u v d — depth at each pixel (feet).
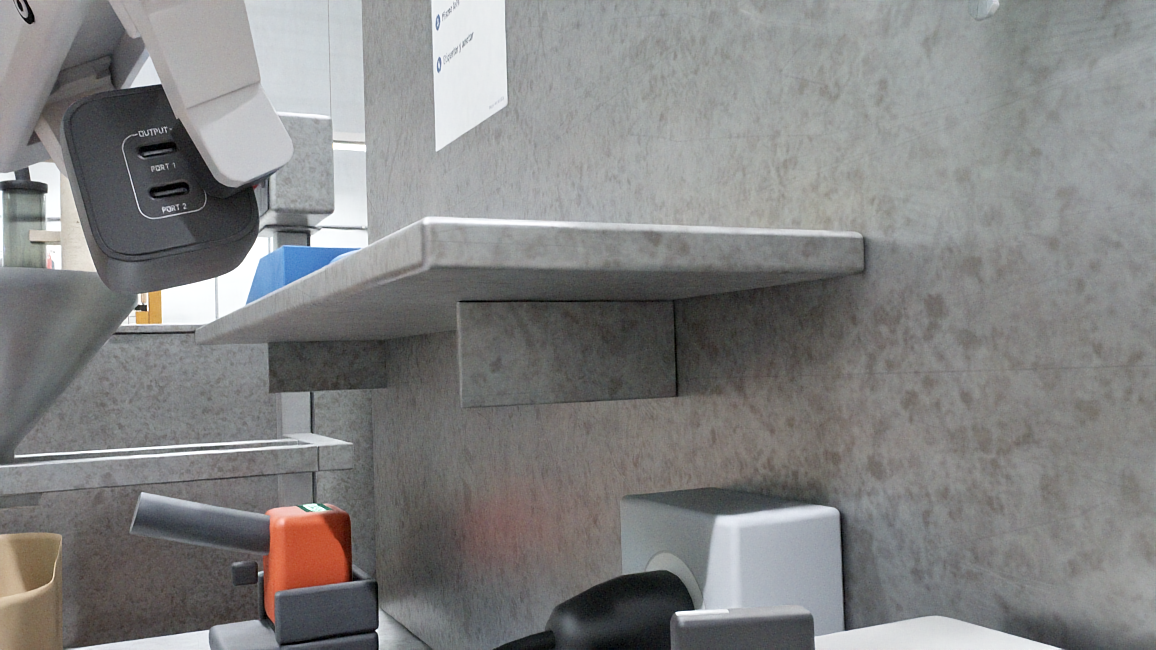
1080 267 0.904
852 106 1.170
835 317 1.202
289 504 4.452
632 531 1.335
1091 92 0.891
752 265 1.081
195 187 0.733
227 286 19.613
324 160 4.130
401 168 2.859
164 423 4.634
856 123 1.164
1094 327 0.892
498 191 2.184
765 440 1.331
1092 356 0.894
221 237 0.737
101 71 0.905
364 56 3.220
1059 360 0.925
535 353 1.430
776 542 1.149
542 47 1.962
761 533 1.141
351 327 2.111
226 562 4.723
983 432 1.005
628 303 1.499
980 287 1.005
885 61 1.120
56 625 3.454
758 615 0.693
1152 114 0.840
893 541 1.120
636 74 1.628
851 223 1.174
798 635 0.692
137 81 19.076
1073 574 0.915
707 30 1.440
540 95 1.974
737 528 1.128
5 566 4.091
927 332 1.070
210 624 4.680
